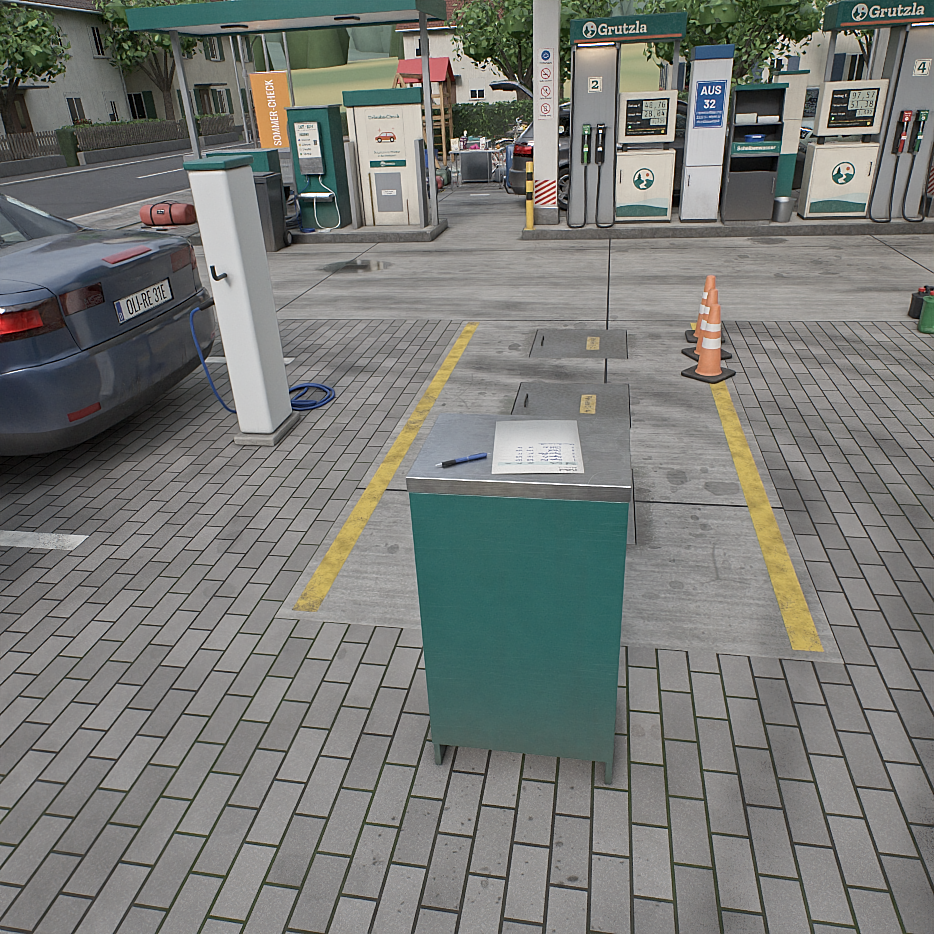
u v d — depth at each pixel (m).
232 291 3.818
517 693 1.939
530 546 1.722
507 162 14.134
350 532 3.302
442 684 1.971
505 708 1.971
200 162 3.539
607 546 1.685
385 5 8.270
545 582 1.761
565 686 1.898
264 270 3.996
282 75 15.064
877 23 7.970
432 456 1.785
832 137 13.919
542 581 1.761
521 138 11.187
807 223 8.872
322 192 9.995
